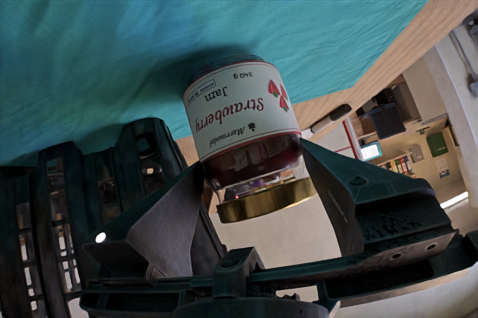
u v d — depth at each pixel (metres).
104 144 0.245
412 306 1.756
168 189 0.121
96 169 0.205
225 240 1.936
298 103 0.325
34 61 0.099
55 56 0.103
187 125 0.275
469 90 1.939
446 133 4.365
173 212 0.120
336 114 0.426
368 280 0.078
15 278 0.162
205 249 0.196
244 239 1.928
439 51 1.992
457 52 1.991
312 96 0.309
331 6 0.134
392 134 3.221
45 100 0.133
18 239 0.174
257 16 0.128
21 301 0.158
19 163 0.206
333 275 0.072
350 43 0.188
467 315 1.688
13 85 0.107
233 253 0.085
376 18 0.156
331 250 1.871
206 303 0.062
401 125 3.188
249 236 1.928
